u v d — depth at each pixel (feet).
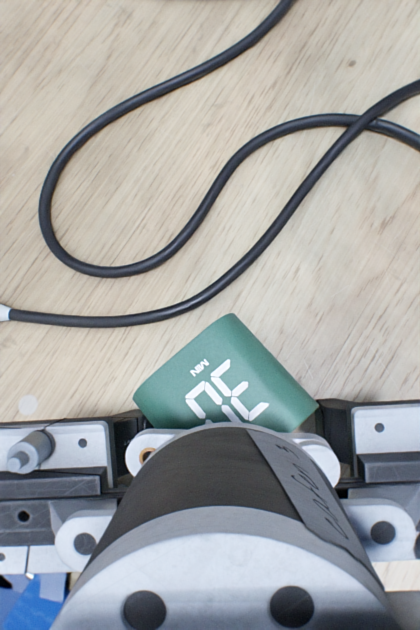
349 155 0.902
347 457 0.597
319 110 0.937
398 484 0.411
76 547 0.376
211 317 0.848
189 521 0.216
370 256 0.843
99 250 0.911
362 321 0.813
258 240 0.857
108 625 0.206
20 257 0.928
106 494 0.434
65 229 0.933
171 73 1.005
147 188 0.936
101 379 0.841
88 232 0.925
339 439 0.603
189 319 0.851
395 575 0.704
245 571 0.201
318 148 0.914
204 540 0.202
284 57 0.981
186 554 0.202
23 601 0.730
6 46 1.081
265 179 0.910
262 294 0.848
